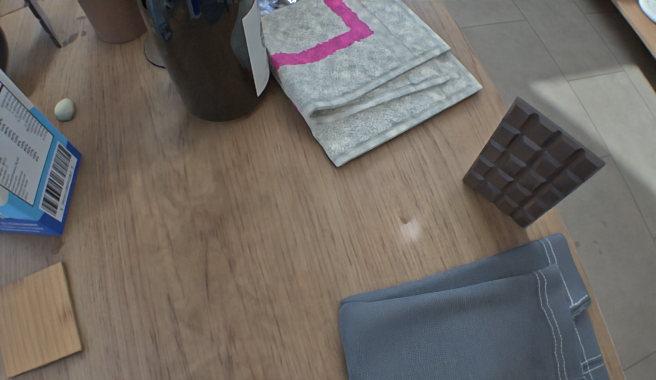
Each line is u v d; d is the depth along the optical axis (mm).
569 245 332
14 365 271
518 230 337
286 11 407
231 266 320
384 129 364
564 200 1115
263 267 320
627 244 1062
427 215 341
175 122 373
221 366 288
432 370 282
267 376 287
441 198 347
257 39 313
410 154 364
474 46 1341
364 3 419
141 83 392
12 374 268
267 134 369
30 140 278
